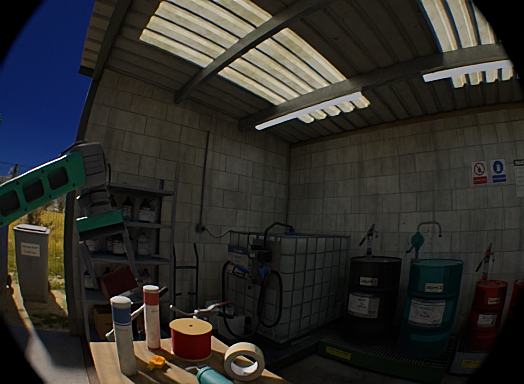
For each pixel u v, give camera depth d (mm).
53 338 1583
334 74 2193
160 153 2715
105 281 439
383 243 2723
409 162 2584
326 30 1631
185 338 688
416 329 1654
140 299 2050
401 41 1510
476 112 1906
